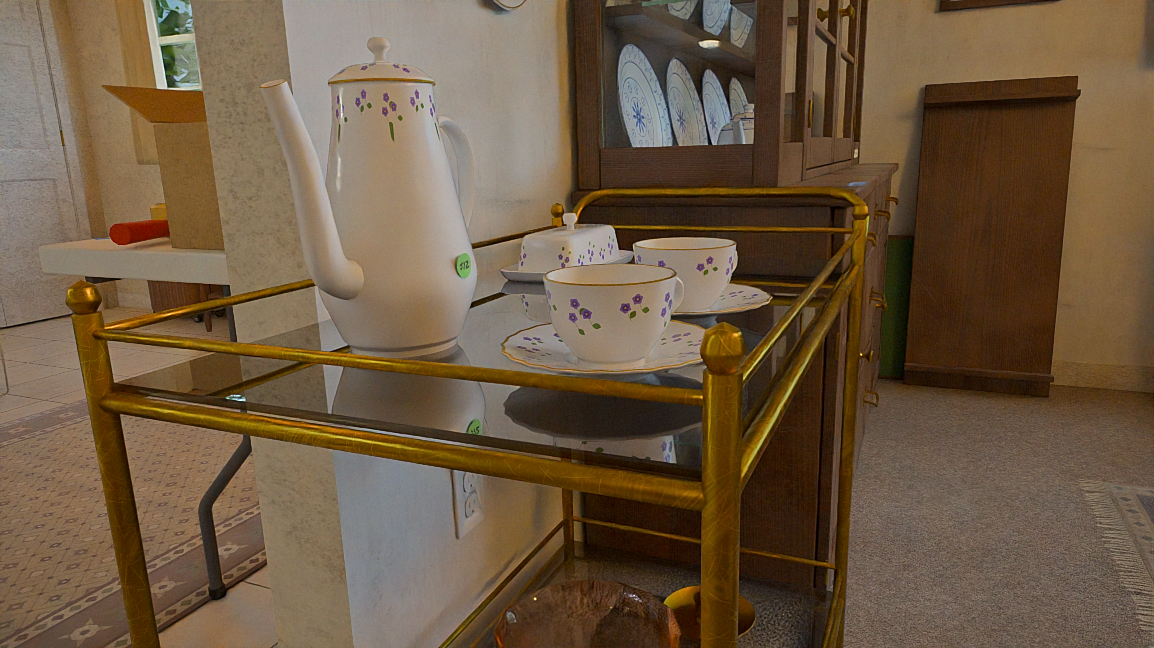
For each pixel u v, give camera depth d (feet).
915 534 5.650
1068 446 7.180
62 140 14.421
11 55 13.584
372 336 1.816
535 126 3.899
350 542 2.811
